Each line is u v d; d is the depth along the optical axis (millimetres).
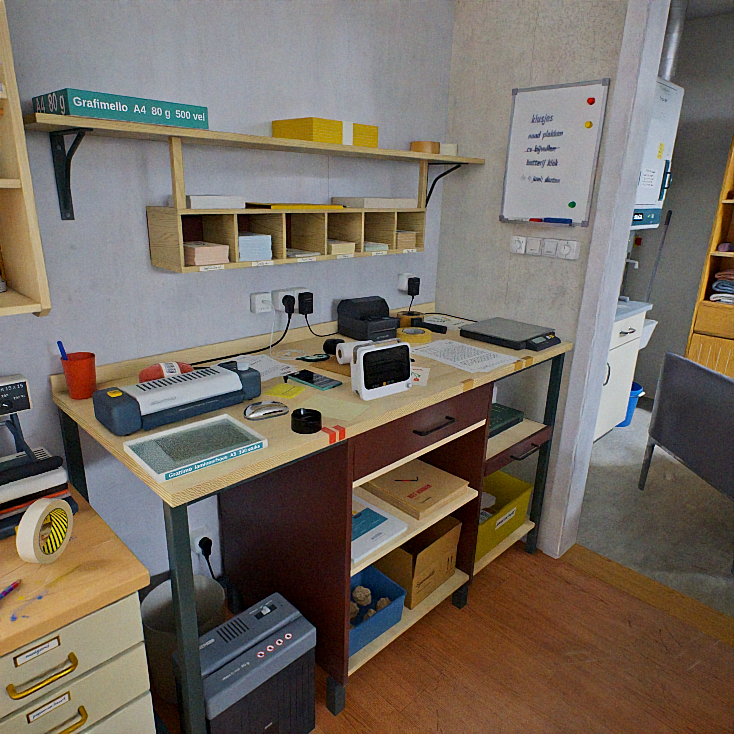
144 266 1443
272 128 1588
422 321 2050
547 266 1977
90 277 1355
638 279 3870
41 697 910
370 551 1440
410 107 1993
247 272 1672
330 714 1518
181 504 960
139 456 1022
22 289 1136
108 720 1004
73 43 1211
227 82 1482
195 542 1727
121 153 1336
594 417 2091
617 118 1702
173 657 1267
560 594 1999
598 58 1717
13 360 1279
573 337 1961
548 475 2150
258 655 1285
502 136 1999
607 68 1704
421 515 1590
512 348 1815
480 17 1967
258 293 1696
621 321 2886
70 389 1294
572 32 1756
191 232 1505
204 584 1650
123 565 983
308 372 1512
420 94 2013
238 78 1502
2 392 1179
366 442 1286
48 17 1168
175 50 1367
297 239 1726
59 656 905
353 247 1728
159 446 1063
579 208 1841
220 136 1284
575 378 1975
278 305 1738
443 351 1776
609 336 1996
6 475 978
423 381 1494
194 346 1605
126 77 1303
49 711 914
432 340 1909
